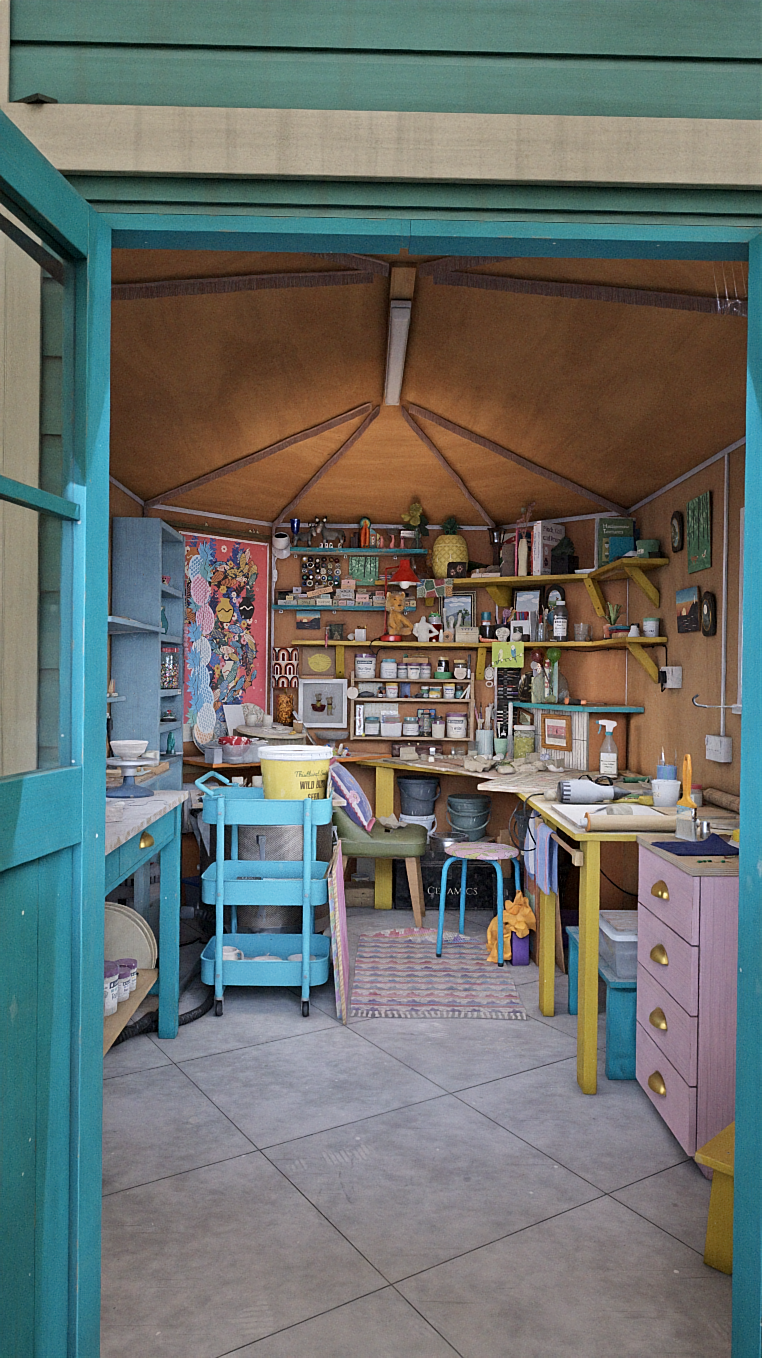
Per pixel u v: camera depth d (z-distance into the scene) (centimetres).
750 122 141.1
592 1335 167.8
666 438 337.1
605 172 140.7
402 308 280.0
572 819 281.2
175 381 303.9
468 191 142.3
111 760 290.5
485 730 496.7
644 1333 168.4
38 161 119.1
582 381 309.3
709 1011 218.8
